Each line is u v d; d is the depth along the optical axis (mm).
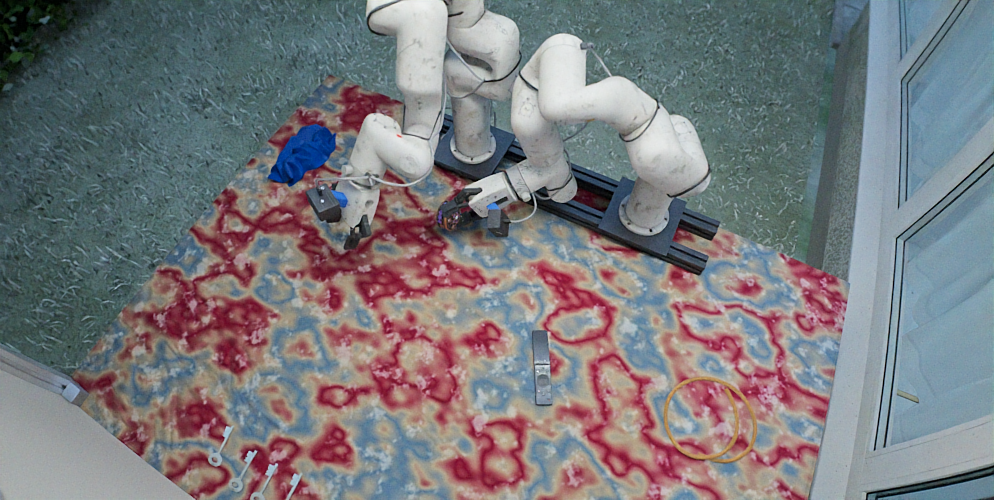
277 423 1084
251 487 1019
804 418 1093
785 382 1133
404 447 1064
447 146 1397
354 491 1021
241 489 1011
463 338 1181
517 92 1006
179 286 1238
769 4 3012
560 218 1342
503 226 1168
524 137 1002
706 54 2746
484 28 1009
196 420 1082
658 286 1248
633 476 1039
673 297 1234
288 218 1337
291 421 1086
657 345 1176
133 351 1154
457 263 1275
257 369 1141
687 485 1029
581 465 1050
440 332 1188
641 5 2966
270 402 1105
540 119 979
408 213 1346
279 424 1083
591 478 1037
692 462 1051
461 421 1091
